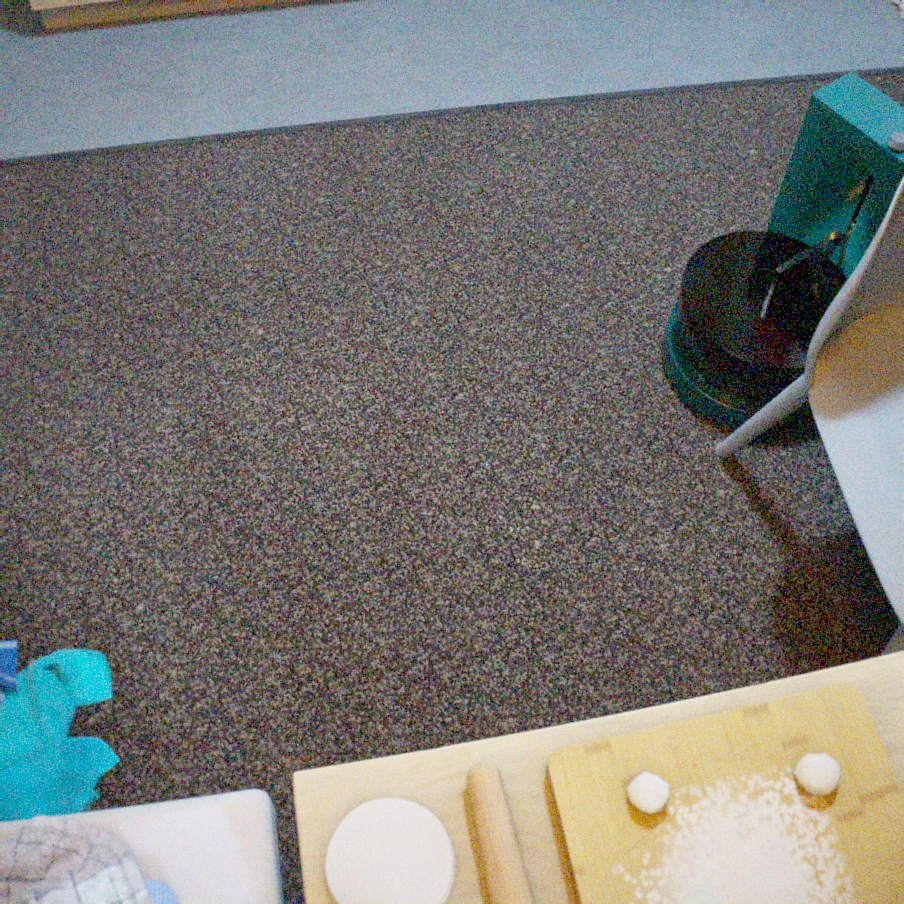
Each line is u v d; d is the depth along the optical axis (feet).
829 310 4.118
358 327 6.245
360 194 6.970
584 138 7.394
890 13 8.560
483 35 8.146
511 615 5.106
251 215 6.819
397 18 8.264
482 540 5.368
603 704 4.825
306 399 5.901
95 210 6.814
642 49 8.092
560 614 5.116
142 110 7.475
